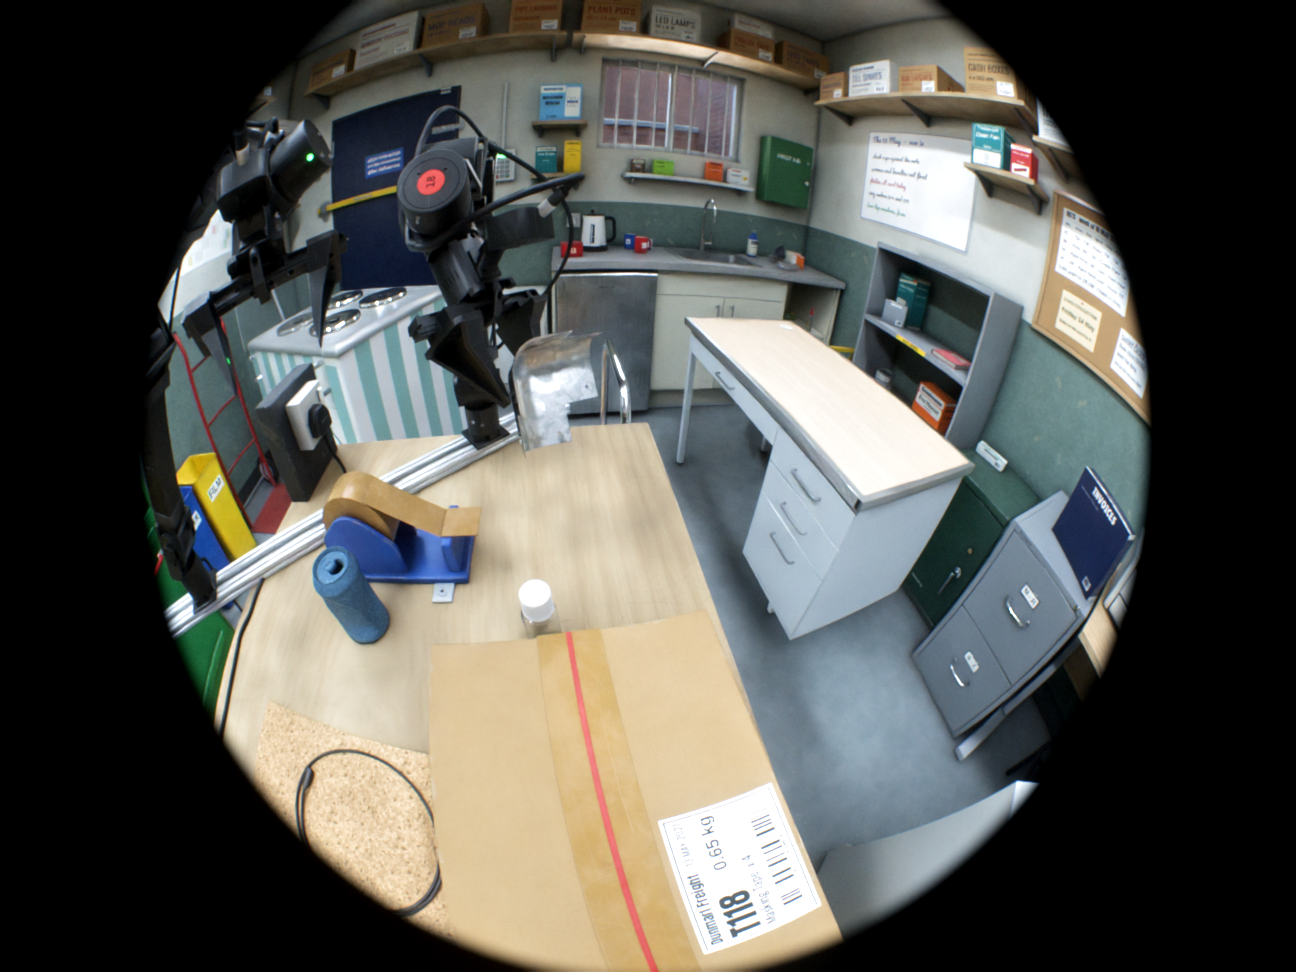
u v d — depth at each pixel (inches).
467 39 50.84
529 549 20.56
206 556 33.49
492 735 7.84
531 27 53.57
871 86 51.66
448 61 58.98
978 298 51.25
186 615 9.39
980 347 43.29
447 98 65.10
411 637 15.11
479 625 16.41
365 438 47.34
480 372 12.70
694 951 3.43
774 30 66.73
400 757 10.27
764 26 59.55
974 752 30.63
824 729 39.80
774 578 49.56
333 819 6.68
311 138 6.91
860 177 75.72
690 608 18.33
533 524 22.06
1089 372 29.30
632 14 55.56
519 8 49.61
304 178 7.60
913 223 63.26
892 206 68.01
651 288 82.29
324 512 15.01
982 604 34.89
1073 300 29.91
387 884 5.37
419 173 9.27
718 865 5.45
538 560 20.02
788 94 79.04
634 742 8.19
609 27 56.98
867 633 51.63
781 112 82.20
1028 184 28.82
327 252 8.23
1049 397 38.38
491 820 5.95
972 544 43.46
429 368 60.24
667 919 4.26
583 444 28.64
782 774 35.38
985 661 32.31
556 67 67.55
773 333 66.50
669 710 8.98
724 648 16.55
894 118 57.80
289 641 12.61
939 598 49.22
